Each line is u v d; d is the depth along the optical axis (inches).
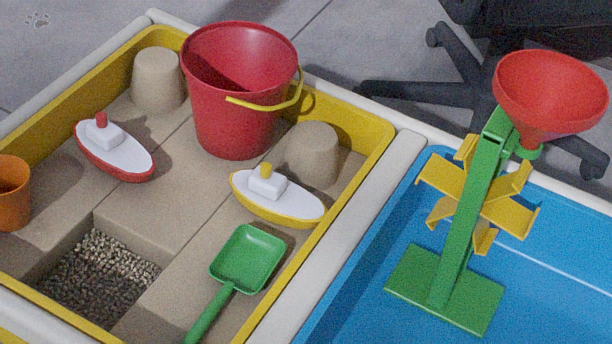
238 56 49.91
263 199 45.16
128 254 45.36
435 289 44.28
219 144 47.94
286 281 39.65
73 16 89.66
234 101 44.28
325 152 46.54
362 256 41.42
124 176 45.88
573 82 37.32
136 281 44.10
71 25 88.51
